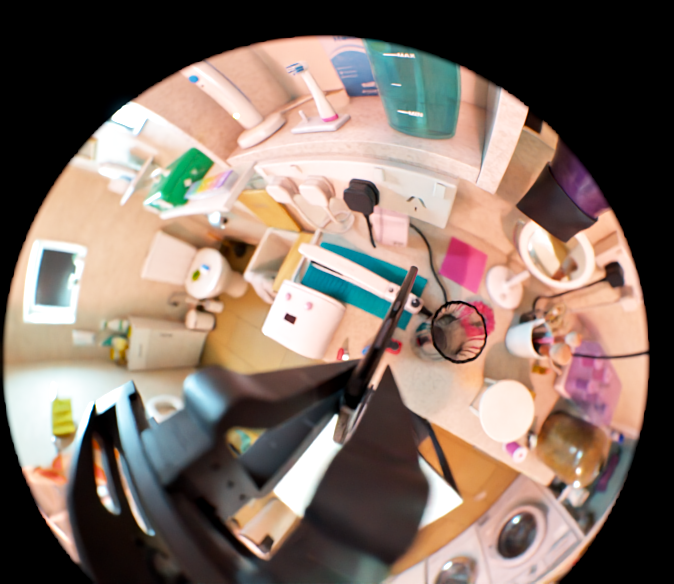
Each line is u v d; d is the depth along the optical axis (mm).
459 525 934
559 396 227
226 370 51
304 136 104
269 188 197
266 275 816
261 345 1464
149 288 1115
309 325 368
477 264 302
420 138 70
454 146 62
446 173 97
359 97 77
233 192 231
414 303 324
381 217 279
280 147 115
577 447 113
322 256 354
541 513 359
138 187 413
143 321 1113
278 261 1001
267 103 99
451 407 342
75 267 448
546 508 357
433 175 105
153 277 997
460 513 944
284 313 383
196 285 1140
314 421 76
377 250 382
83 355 701
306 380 64
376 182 149
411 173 113
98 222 421
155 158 247
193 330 1536
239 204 674
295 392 56
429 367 358
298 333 374
